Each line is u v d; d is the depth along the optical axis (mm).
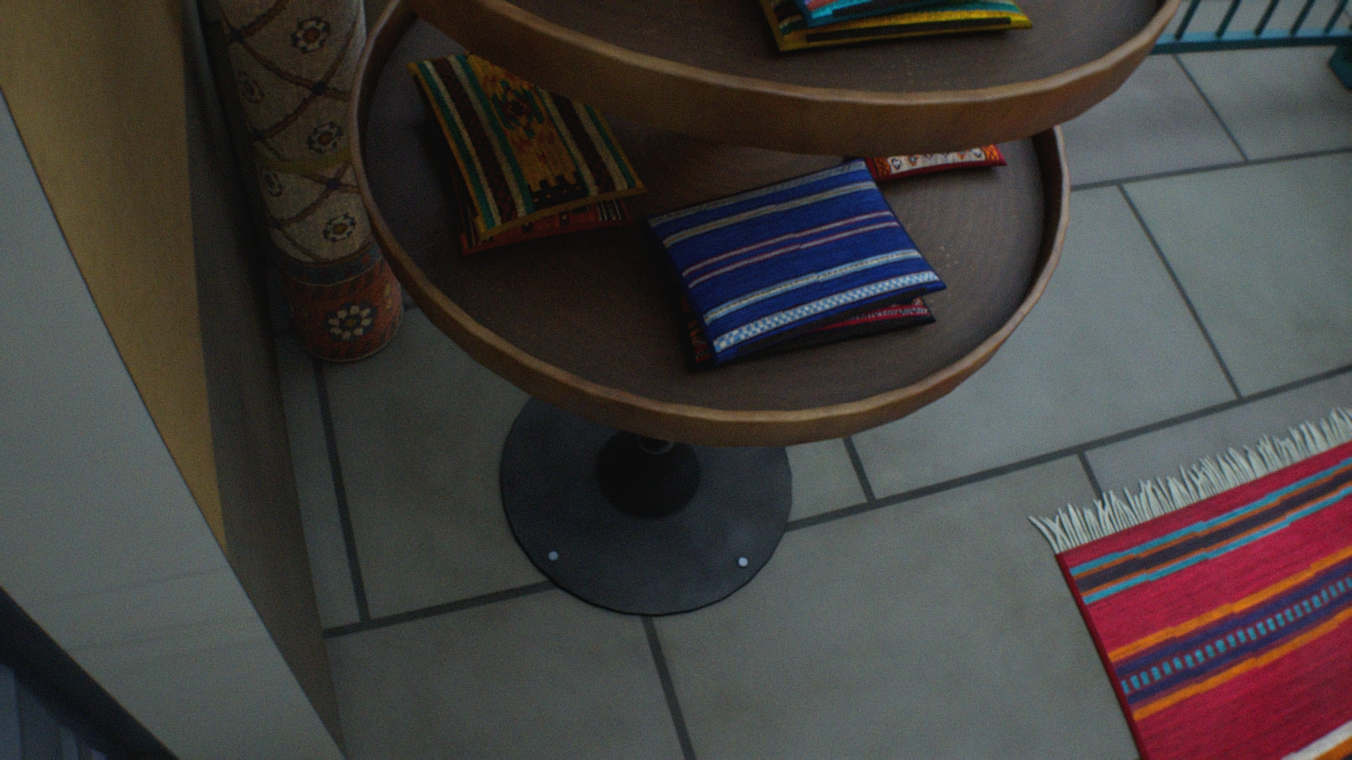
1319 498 1428
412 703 1222
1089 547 1368
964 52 571
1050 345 1523
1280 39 1752
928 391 745
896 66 560
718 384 766
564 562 1310
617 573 1306
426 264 797
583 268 804
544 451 1376
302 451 1363
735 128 523
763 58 554
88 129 506
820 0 522
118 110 592
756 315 743
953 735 1244
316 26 982
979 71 564
